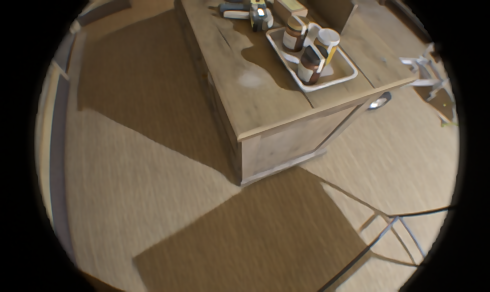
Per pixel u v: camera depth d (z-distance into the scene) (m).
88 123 1.531
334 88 0.565
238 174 1.279
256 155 0.854
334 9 0.641
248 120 0.514
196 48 1.546
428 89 1.784
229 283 1.101
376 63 0.619
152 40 1.956
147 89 1.680
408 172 1.406
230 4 0.681
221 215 1.267
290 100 0.543
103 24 2.121
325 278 1.114
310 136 0.959
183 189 1.331
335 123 0.919
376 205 1.303
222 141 1.485
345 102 0.547
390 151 1.478
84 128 1.510
